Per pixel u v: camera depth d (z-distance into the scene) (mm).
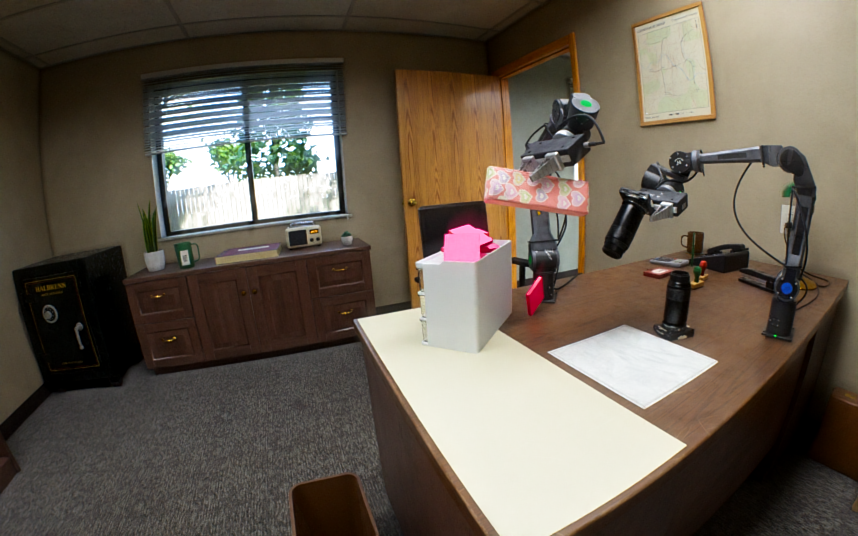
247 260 2244
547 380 624
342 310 2496
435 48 2872
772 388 664
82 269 1674
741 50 1126
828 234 942
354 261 2471
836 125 831
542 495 369
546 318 916
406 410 575
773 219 1172
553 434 477
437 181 2921
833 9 691
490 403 573
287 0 1949
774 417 757
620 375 605
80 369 1733
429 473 554
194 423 1621
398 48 2760
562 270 3804
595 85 2009
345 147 2768
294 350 2474
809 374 838
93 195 2091
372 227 2967
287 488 1234
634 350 688
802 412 951
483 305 765
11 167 1506
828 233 941
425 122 2794
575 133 676
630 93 1783
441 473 441
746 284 988
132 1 1442
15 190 1561
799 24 842
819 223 974
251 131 2449
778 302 612
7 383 1295
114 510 965
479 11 2381
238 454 1416
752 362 552
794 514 718
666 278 1152
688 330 708
